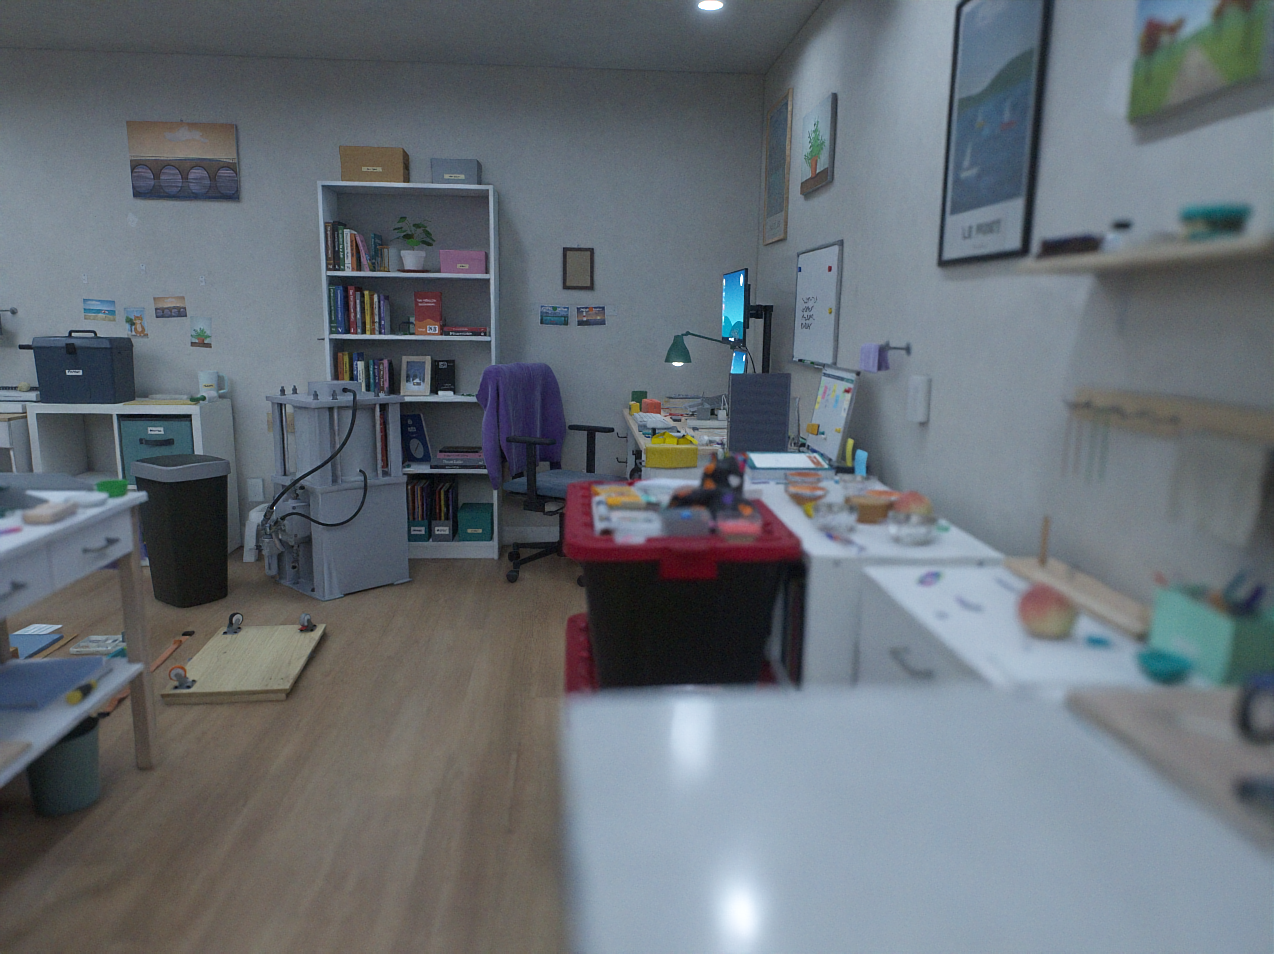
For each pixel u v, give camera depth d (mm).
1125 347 1521
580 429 4379
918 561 1763
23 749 1823
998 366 1974
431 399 4277
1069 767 664
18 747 1817
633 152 4406
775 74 4157
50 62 4156
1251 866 545
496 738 2561
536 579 4117
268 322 4442
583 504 2099
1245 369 1250
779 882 522
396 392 4524
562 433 4418
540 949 1709
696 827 578
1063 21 1716
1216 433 1286
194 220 4329
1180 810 607
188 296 4393
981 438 2055
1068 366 1696
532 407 4231
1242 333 1256
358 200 4343
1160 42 1400
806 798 615
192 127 4228
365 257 4163
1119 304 1533
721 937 475
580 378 4598
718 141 4424
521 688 2908
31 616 3514
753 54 4058
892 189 2632
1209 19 1292
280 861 1971
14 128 4199
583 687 1970
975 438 2086
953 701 776
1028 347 1845
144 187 4267
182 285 4381
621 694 1861
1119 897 514
